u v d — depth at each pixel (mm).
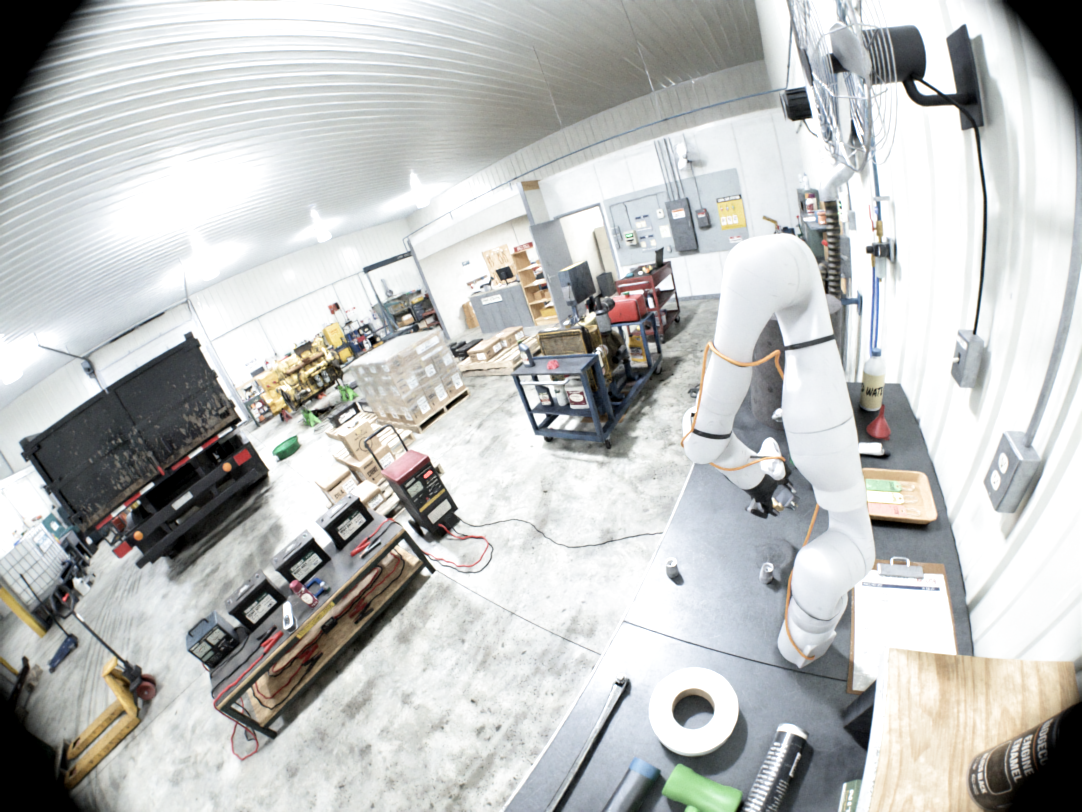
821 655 482
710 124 4156
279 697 1445
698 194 4857
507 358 5294
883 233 987
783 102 1187
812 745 362
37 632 2207
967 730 152
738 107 6704
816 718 396
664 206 5290
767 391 1055
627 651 654
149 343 7749
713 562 771
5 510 2707
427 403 4624
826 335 352
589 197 5912
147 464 2679
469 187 12560
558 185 6078
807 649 451
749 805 305
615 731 513
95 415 2225
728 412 503
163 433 2862
